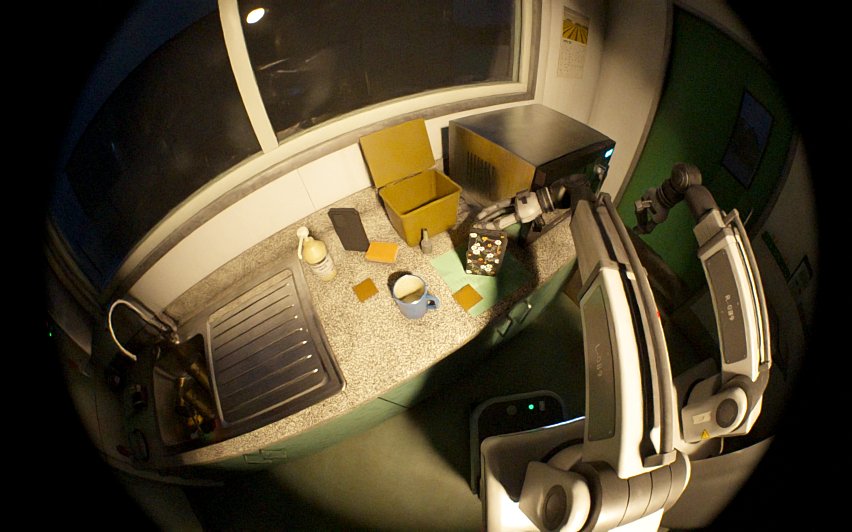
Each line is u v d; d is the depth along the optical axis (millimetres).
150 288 463
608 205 323
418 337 583
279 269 738
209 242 579
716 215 208
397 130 659
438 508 805
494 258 615
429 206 659
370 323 612
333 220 672
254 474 820
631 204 1425
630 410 145
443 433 1104
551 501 128
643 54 698
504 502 204
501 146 586
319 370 535
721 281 195
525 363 1323
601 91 1137
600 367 218
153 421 299
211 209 526
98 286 257
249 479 782
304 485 848
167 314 548
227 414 423
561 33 731
